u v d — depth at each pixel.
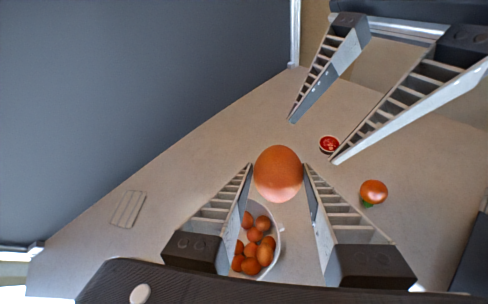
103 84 0.485
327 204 0.081
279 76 0.988
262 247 0.367
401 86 0.079
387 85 0.736
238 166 0.648
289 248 0.443
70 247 0.572
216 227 0.077
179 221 0.557
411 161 0.509
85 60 0.424
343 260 0.052
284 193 0.117
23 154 0.434
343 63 0.120
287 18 0.803
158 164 0.746
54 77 0.398
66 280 0.496
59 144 0.486
